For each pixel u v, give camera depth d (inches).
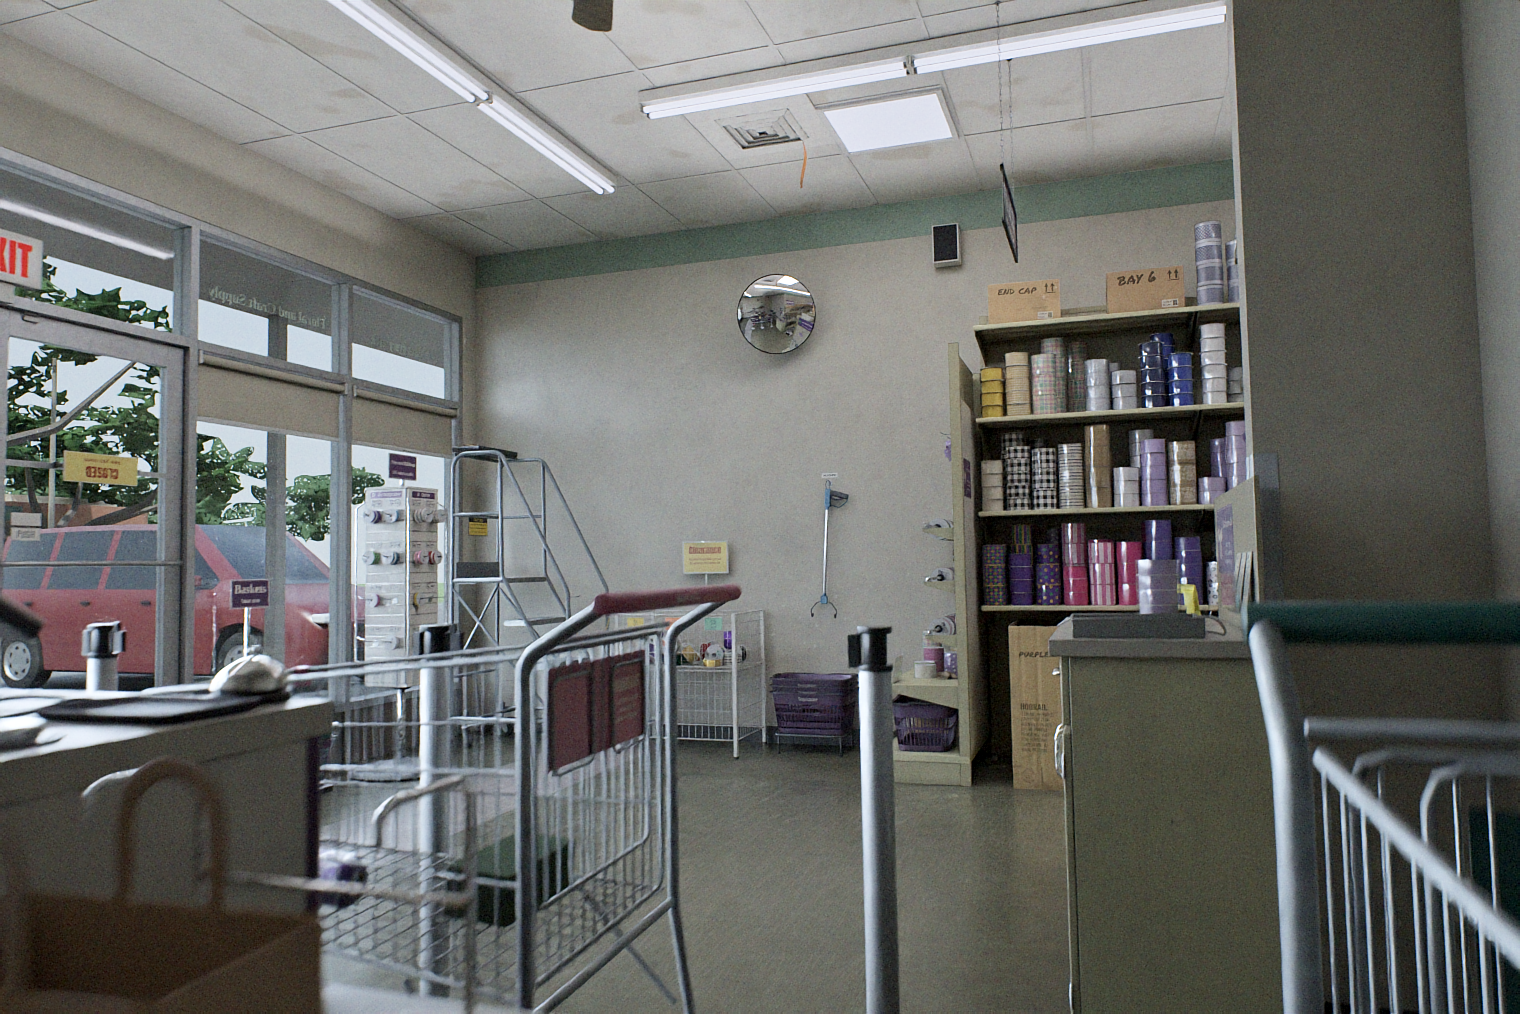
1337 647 90.54
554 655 262.55
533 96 186.70
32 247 163.00
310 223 223.01
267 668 46.73
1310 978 23.80
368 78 178.77
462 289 275.14
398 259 250.51
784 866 145.85
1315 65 93.48
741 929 120.92
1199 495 200.28
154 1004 22.45
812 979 106.01
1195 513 213.98
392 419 248.59
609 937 119.05
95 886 36.37
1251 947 81.34
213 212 198.69
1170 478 201.93
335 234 230.18
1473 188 88.33
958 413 199.89
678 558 257.64
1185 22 158.44
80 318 172.20
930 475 238.44
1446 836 87.22
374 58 171.84
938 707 200.16
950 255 235.19
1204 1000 82.22
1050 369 209.35
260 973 25.57
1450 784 87.31
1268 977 80.85
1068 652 86.32
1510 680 84.22
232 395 203.32
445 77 171.95
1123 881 84.59
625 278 266.38
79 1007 22.68
